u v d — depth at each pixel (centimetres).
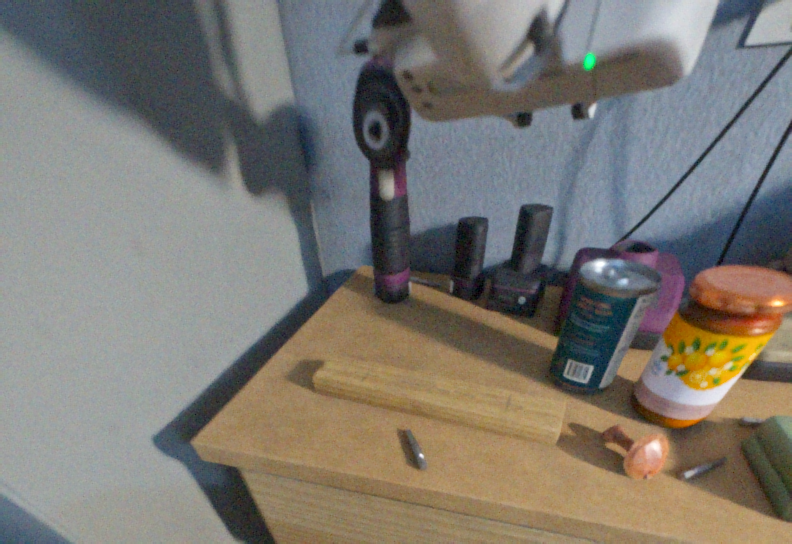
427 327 47.5
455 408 34.0
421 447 33.4
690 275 53.2
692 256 51.6
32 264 27.1
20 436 28.1
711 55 40.5
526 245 46.3
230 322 45.6
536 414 33.5
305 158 53.9
